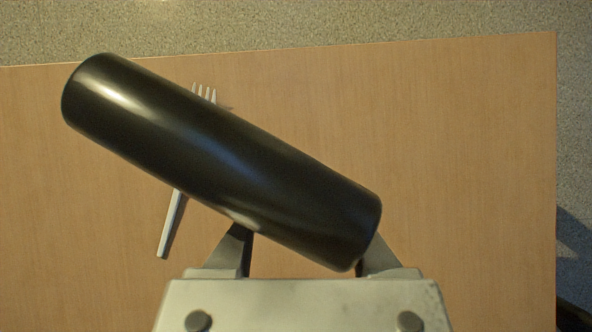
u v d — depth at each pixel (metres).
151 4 1.166
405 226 0.498
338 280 0.108
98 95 0.121
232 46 1.184
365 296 0.104
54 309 0.498
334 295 0.104
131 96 0.119
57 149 0.477
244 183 0.115
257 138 0.121
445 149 0.488
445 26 1.192
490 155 0.490
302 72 0.474
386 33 1.191
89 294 0.497
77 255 0.492
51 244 0.489
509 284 0.509
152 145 0.117
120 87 0.121
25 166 0.478
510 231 0.502
